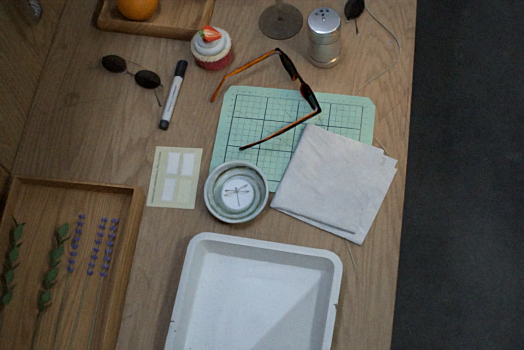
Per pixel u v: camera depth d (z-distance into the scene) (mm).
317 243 1033
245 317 996
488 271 1880
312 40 1091
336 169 1070
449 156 2026
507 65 2133
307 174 1070
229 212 1054
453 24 2208
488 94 2097
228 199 1062
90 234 1059
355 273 1010
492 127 2052
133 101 1157
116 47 1204
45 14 1185
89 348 988
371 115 1107
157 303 1016
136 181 1098
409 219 1959
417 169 2018
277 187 1066
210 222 1060
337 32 1073
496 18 2206
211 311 1003
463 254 1905
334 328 981
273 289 1009
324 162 1076
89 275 1028
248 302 1005
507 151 2017
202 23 1175
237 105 1134
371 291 998
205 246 1028
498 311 1833
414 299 1867
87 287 1026
